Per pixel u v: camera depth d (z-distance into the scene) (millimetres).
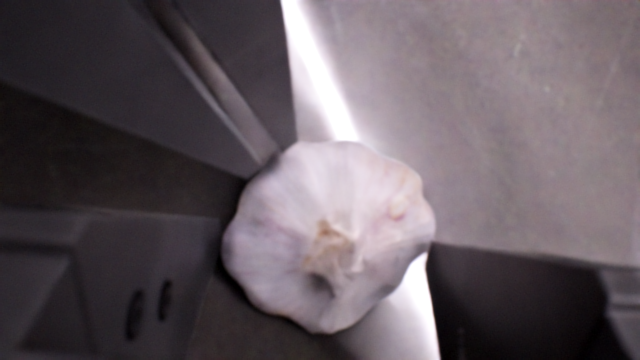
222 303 177
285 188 143
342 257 114
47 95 79
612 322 60
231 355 176
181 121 102
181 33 181
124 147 176
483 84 194
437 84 192
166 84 92
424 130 190
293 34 186
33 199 171
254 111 113
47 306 57
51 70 76
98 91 84
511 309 89
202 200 178
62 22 71
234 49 95
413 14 192
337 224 139
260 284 145
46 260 60
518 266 88
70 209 88
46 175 172
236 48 95
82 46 76
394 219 144
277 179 145
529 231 193
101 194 174
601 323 63
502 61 196
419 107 191
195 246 124
